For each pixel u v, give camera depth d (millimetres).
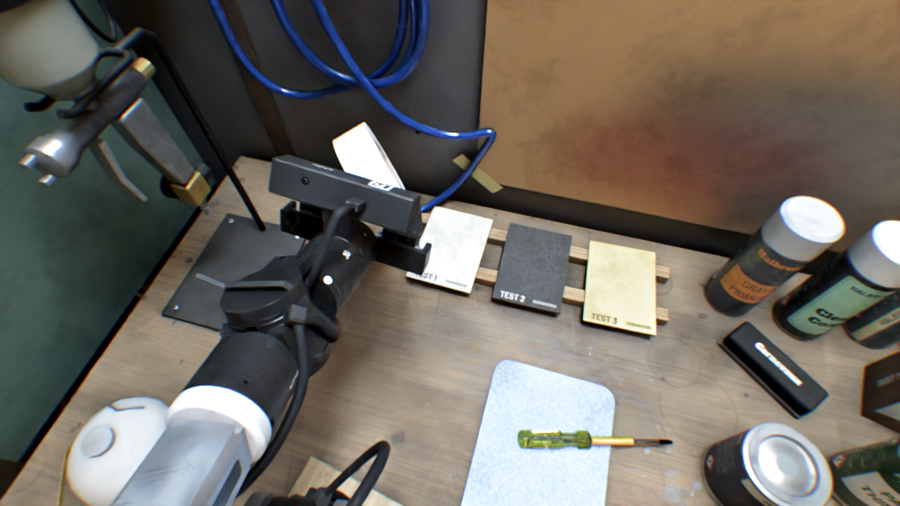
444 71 611
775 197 622
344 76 591
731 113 541
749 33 465
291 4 590
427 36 519
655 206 695
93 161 634
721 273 661
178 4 637
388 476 574
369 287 717
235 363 275
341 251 394
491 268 733
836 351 655
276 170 386
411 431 602
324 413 615
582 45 522
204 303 697
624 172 657
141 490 220
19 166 545
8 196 540
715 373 640
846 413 610
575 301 685
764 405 616
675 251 748
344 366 649
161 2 642
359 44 612
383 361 653
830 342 662
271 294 318
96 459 536
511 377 634
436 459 584
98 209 658
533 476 568
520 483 564
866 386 621
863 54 453
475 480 566
